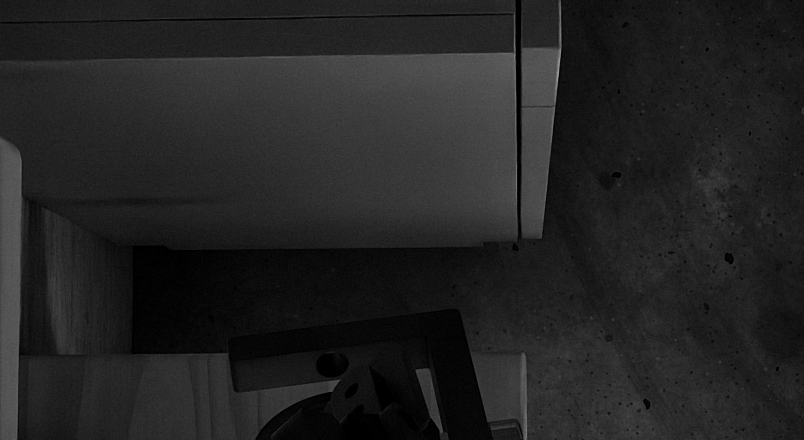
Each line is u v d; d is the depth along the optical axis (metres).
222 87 0.957
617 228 1.749
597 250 1.748
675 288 1.740
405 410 0.571
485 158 1.194
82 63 0.896
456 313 0.663
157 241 1.658
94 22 0.893
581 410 1.734
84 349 1.564
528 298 1.747
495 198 1.384
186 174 1.257
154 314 1.766
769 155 1.748
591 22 1.770
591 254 1.748
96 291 1.611
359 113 1.032
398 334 0.657
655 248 1.745
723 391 1.728
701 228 1.744
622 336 1.739
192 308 1.765
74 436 0.873
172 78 0.933
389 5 0.885
